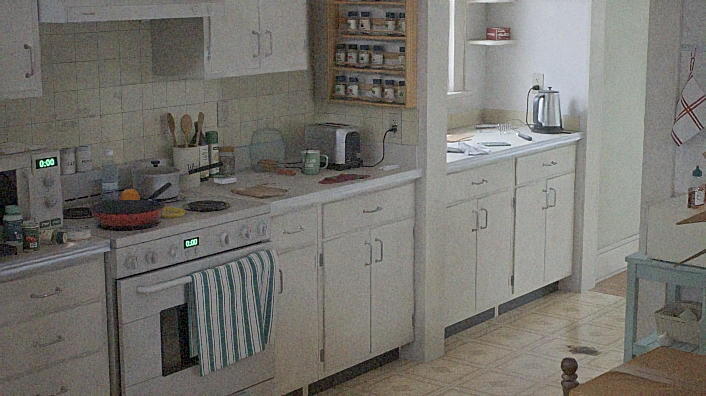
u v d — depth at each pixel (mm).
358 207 4959
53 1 3890
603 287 6693
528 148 5974
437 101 5240
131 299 3945
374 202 5043
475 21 6601
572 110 6435
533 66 6546
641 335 4672
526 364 5396
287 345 4702
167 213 4265
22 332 3682
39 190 3913
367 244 5039
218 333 4224
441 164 5325
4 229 3777
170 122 4820
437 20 5165
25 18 3893
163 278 4048
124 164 4637
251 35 4743
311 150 5143
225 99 5115
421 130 5221
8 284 3620
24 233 3685
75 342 3853
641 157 7124
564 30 6391
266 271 4382
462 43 6489
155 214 4051
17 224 3772
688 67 4401
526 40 6549
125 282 3915
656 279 4140
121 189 4609
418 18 5138
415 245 5341
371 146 5388
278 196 4610
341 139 5150
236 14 4662
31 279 3685
